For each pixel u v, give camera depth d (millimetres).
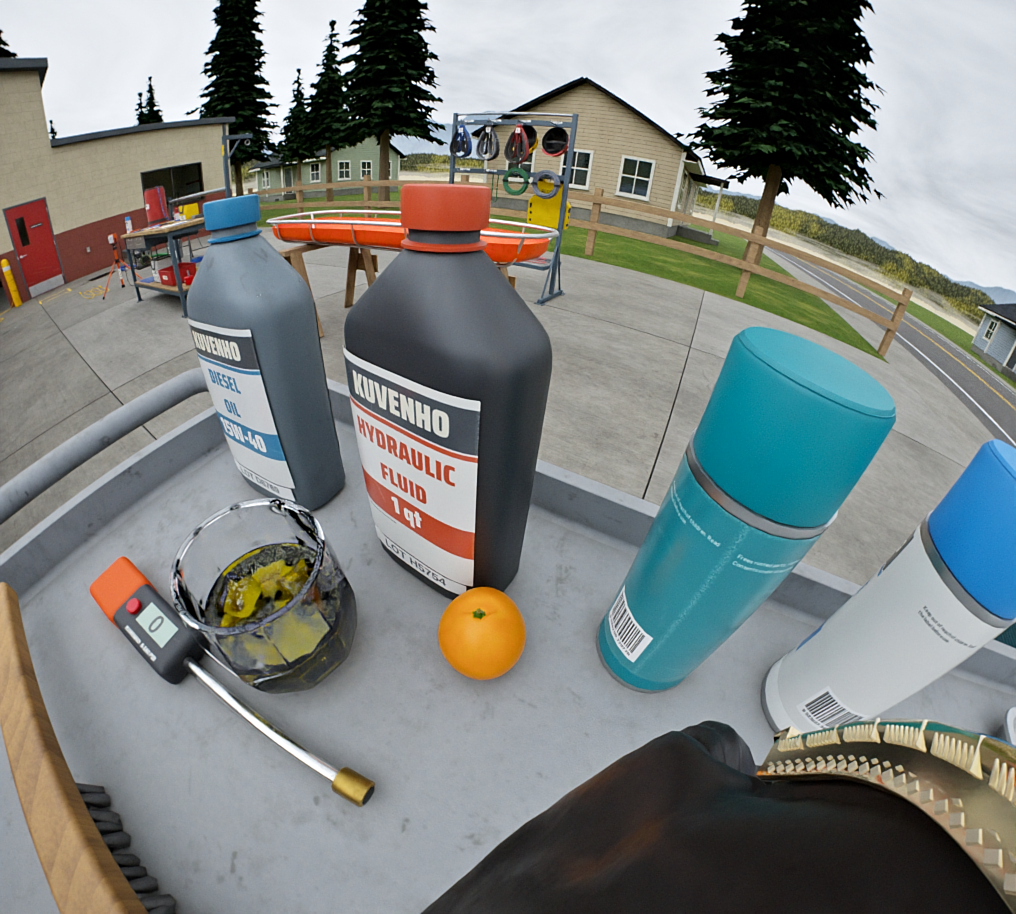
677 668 182
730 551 128
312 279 3749
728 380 118
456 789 159
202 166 6993
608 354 2654
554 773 169
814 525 113
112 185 5146
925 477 1947
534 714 195
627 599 191
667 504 158
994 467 84
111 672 156
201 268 185
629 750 180
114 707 141
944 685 187
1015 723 132
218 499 287
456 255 140
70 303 3670
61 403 1648
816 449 96
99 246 5578
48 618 163
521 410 160
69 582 190
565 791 162
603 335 2951
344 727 175
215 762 141
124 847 86
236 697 163
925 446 2335
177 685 167
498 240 2142
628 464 1699
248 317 188
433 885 119
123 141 4795
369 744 171
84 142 4006
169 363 2109
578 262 5423
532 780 166
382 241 1889
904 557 127
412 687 200
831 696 149
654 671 188
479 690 203
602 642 221
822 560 1329
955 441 2581
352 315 164
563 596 259
